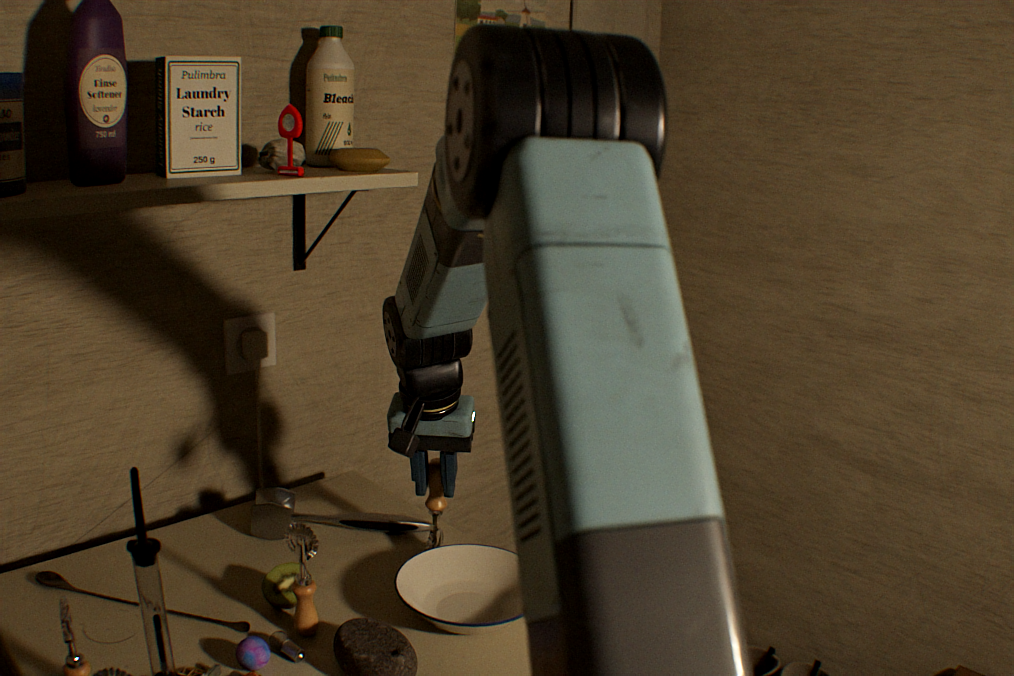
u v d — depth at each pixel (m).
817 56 1.505
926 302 1.437
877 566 1.583
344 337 1.364
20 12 0.895
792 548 1.724
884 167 1.452
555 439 0.381
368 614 0.944
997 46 1.258
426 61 1.345
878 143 1.452
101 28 0.865
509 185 0.431
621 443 0.383
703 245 1.772
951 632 1.478
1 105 0.784
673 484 0.381
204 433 1.220
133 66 1.016
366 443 1.447
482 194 0.457
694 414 0.397
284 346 1.287
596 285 0.411
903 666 1.561
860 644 1.630
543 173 0.428
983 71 1.284
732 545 1.837
